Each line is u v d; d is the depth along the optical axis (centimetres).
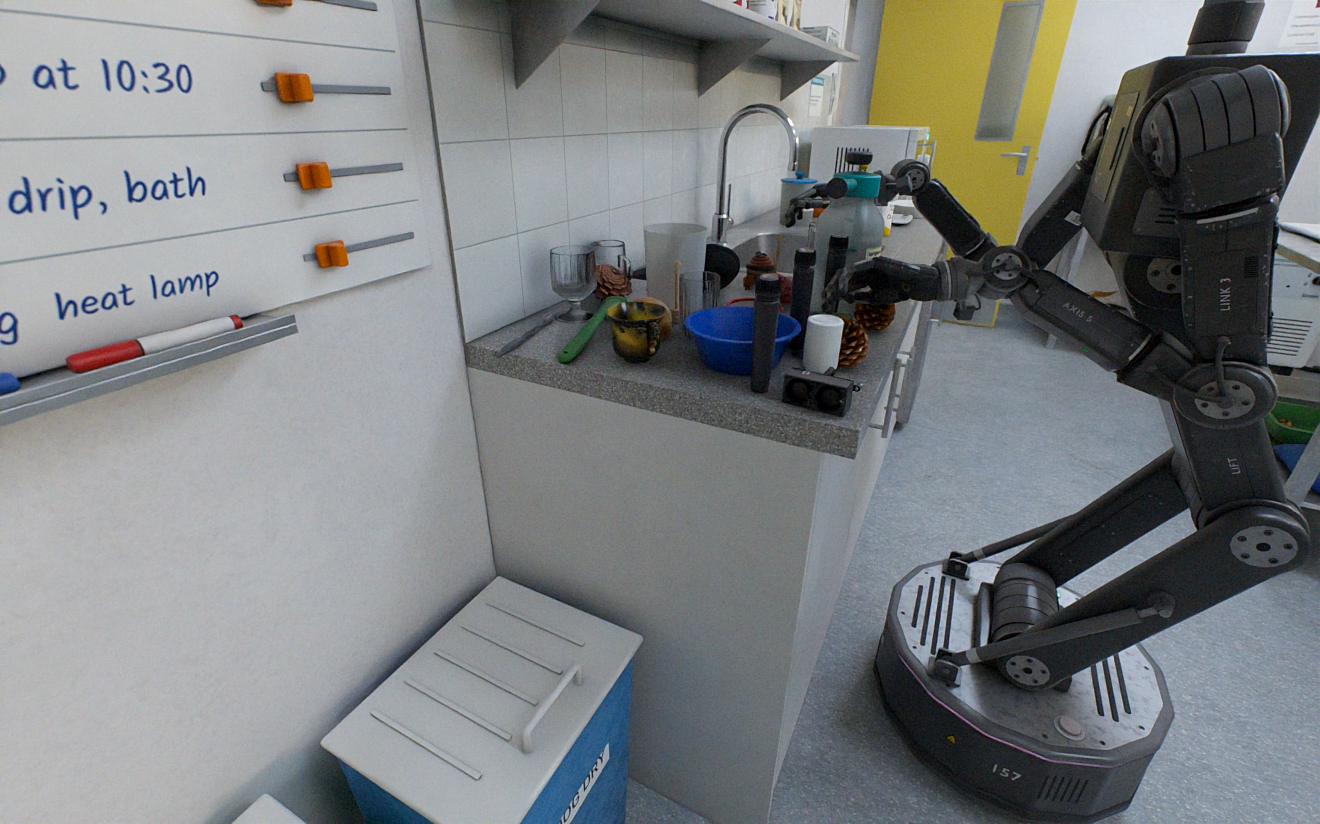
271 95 62.0
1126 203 78.7
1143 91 76.6
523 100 96.4
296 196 66.4
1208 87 64.2
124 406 57.5
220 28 56.9
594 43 109.8
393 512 90.6
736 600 89.9
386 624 93.8
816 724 133.8
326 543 81.0
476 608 102.5
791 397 77.0
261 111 61.5
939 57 337.0
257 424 69.3
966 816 116.3
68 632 57.2
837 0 252.8
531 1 87.7
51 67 47.4
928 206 117.1
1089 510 119.3
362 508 85.2
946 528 197.1
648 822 115.2
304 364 73.0
